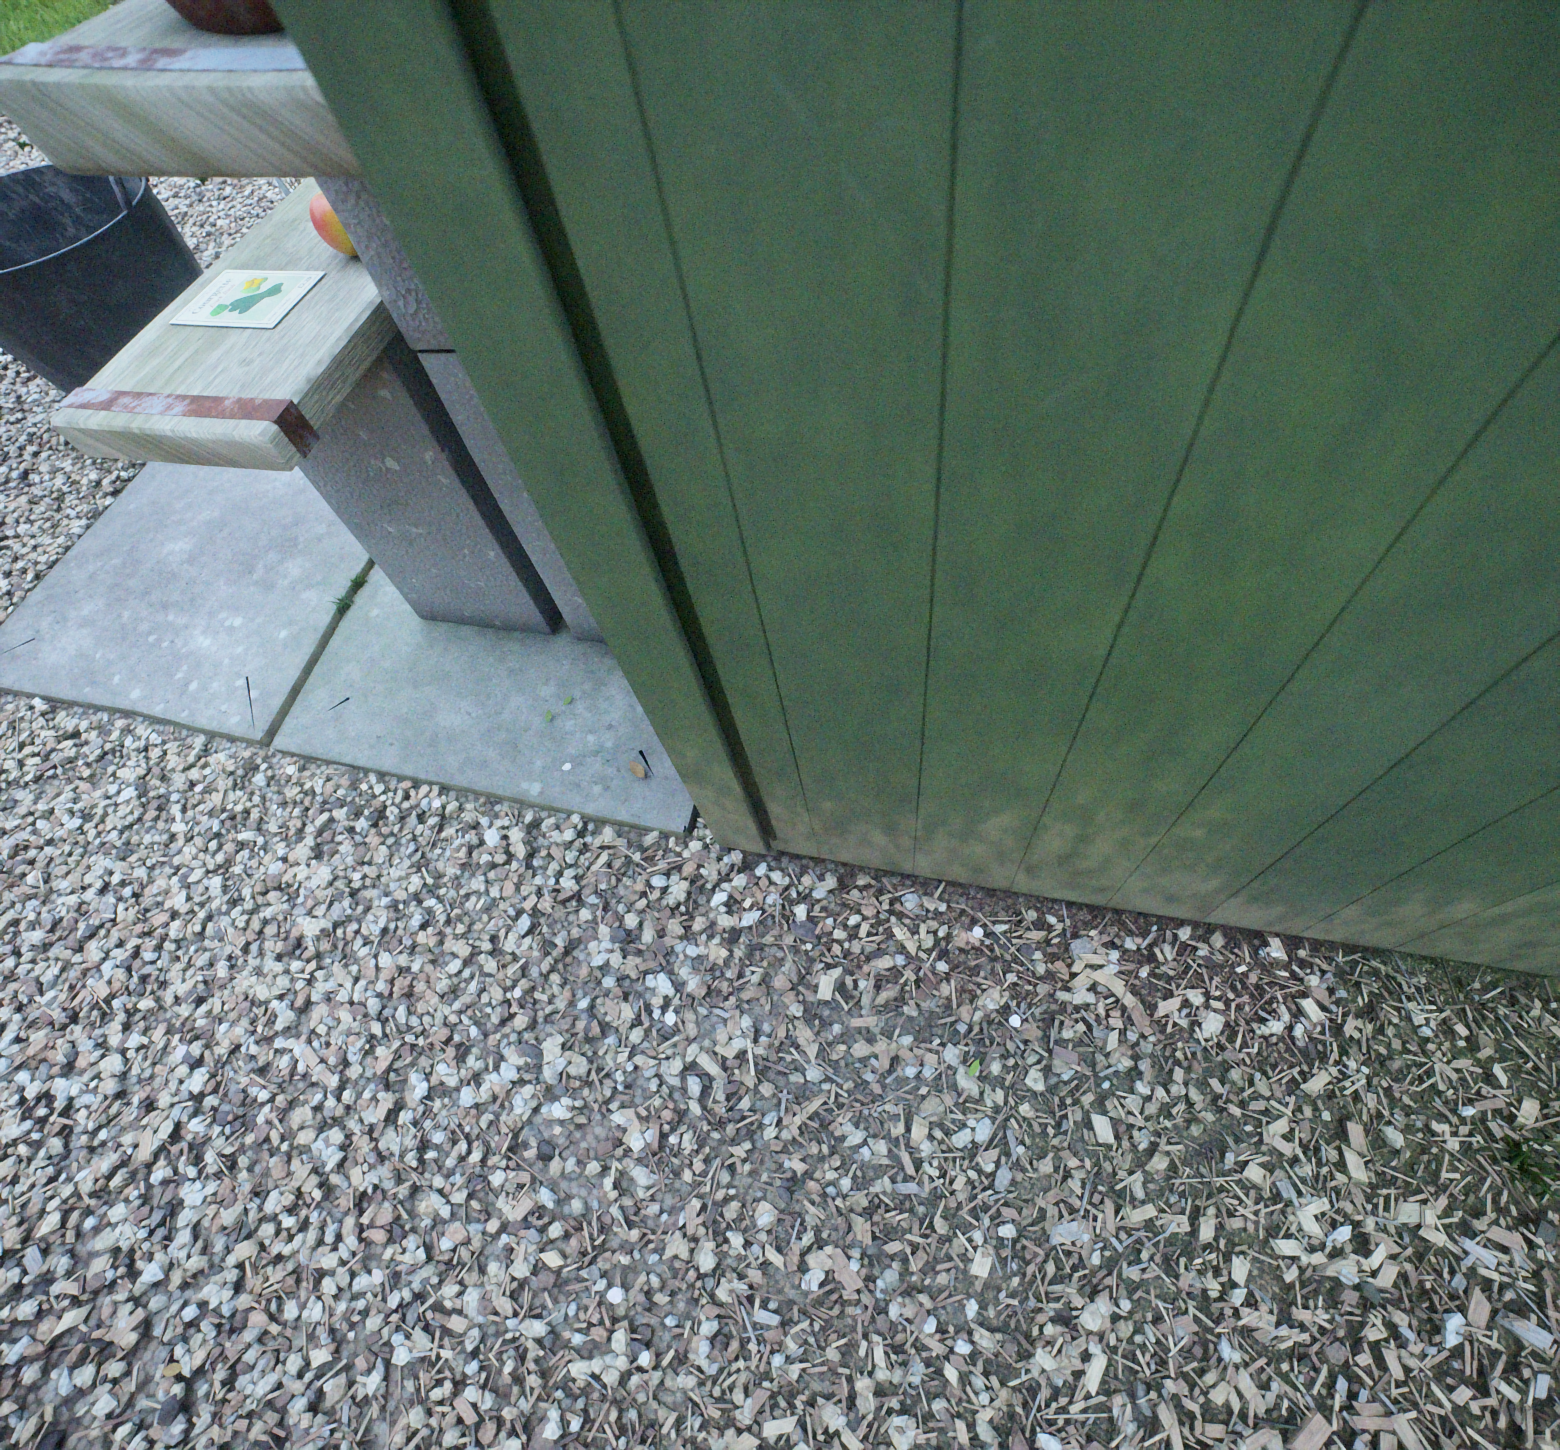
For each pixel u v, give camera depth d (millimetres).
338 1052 769
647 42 209
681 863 853
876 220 243
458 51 215
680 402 329
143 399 573
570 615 964
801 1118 716
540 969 803
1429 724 402
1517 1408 570
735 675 525
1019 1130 696
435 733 961
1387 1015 714
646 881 849
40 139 362
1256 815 537
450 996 806
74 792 972
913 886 837
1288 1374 591
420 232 268
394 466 774
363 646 1042
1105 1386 598
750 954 809
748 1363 623
